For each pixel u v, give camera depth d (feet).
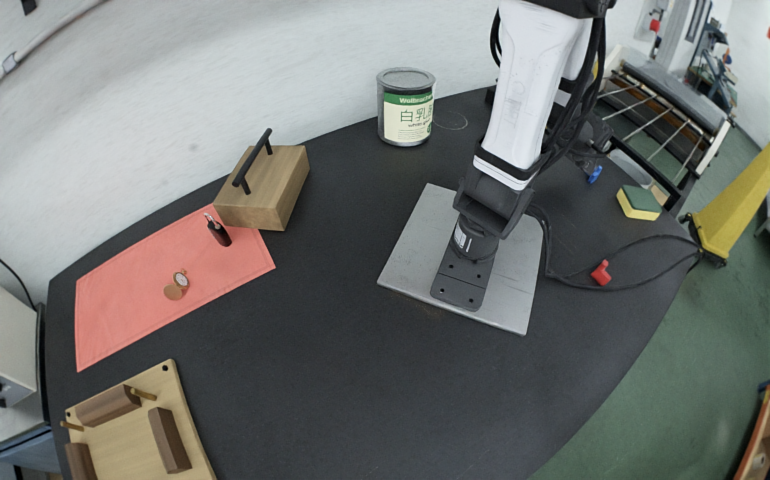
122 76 1.062
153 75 1.176
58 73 0.781
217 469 0.909
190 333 1.254
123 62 1.013
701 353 3.281
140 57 1.058
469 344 1.223
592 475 2.623
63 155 1.081
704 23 4.365
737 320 3.447
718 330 3.442
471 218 1.243
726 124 1.805
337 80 1.853
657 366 3.342
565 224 1.582
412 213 1.595
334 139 2.045
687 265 1.378
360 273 1.434
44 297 1.464
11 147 0.776
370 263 1.465
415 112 1.761
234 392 1.108
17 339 0.987
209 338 1.244
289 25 1.403
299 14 1.378
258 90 1.618
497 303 1.291
